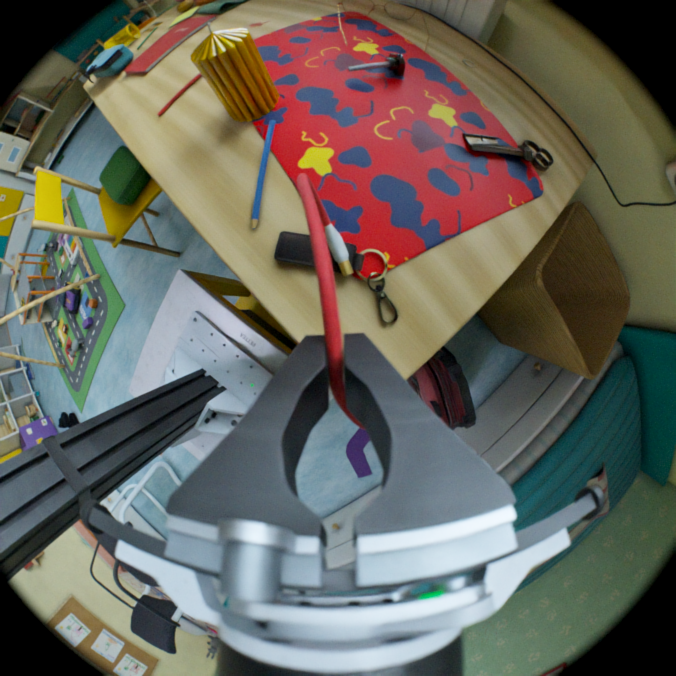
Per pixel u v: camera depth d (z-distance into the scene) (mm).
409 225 217
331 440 922
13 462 62
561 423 480
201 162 225
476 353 832
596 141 186
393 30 167
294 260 224
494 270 215
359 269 219
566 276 539
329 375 109
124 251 903
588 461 396
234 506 50
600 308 435
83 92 590
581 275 472
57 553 572
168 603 478
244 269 237
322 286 97
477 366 837
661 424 271
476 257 216
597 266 390
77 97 579
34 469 79
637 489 366
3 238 643
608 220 301
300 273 233
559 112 159
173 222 865
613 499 399
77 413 1095
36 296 863
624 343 411
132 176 427
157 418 248
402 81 188
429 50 171
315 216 107
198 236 864
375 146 207
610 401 379
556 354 461
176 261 885
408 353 234
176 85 207
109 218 518
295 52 189
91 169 863
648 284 258
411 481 54
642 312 316
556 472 416
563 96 169
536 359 734
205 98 210
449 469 55
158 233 877
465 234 214
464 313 224
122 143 826
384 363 90
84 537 841
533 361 742
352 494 950
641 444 400
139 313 932
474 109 185
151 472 878
